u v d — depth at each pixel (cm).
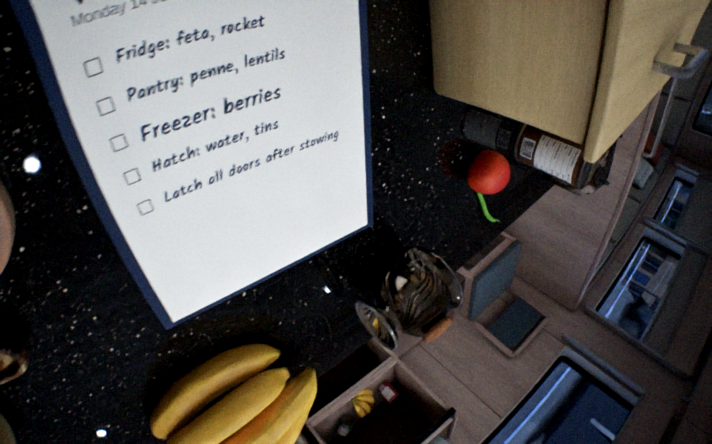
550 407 352.1
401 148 35.9
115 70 17.5
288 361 41.6
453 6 26.7
